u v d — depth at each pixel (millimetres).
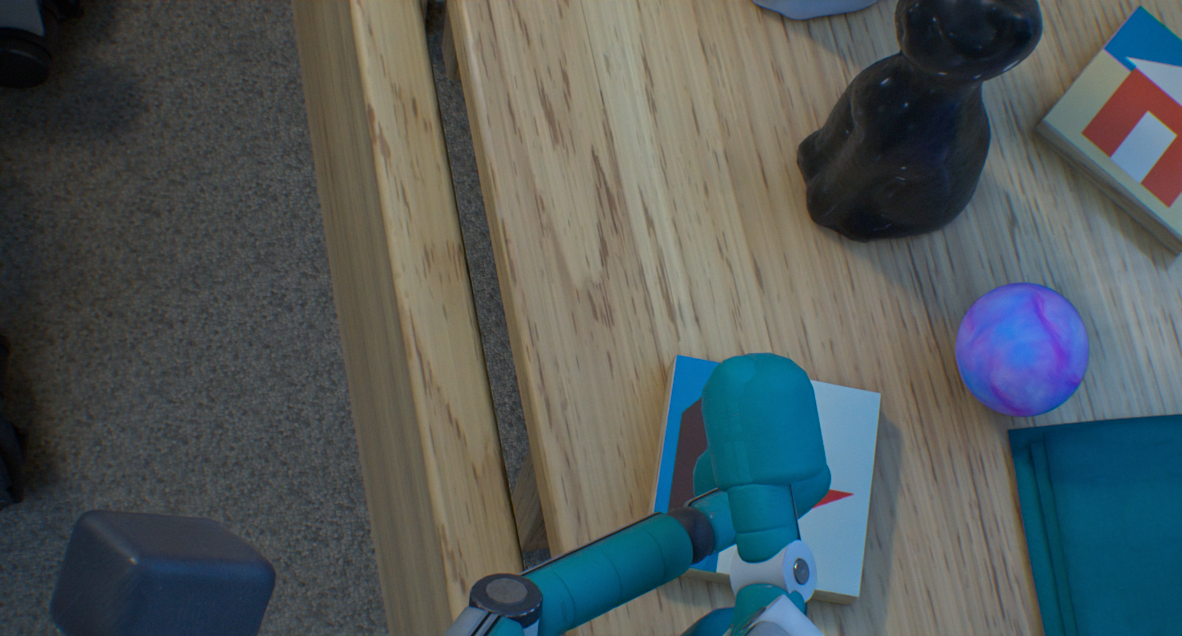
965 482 477
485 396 496
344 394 1229
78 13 1272
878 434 478
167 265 1244
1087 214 511
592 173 493
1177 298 505
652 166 496
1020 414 467
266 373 1226
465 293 506
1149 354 498
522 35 505
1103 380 493
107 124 1274
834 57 517
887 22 524
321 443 1215
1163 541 473
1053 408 467
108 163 1264
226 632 238
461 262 509
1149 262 508
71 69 1286
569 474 462
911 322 491
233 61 1306
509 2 508
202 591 233
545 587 353
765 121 506
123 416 1201
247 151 1282
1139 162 509
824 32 519
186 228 1255
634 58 508
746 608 352
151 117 1281
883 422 479
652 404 472
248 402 1217
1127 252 508
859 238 492
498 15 506
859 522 459
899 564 466
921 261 498
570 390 470
